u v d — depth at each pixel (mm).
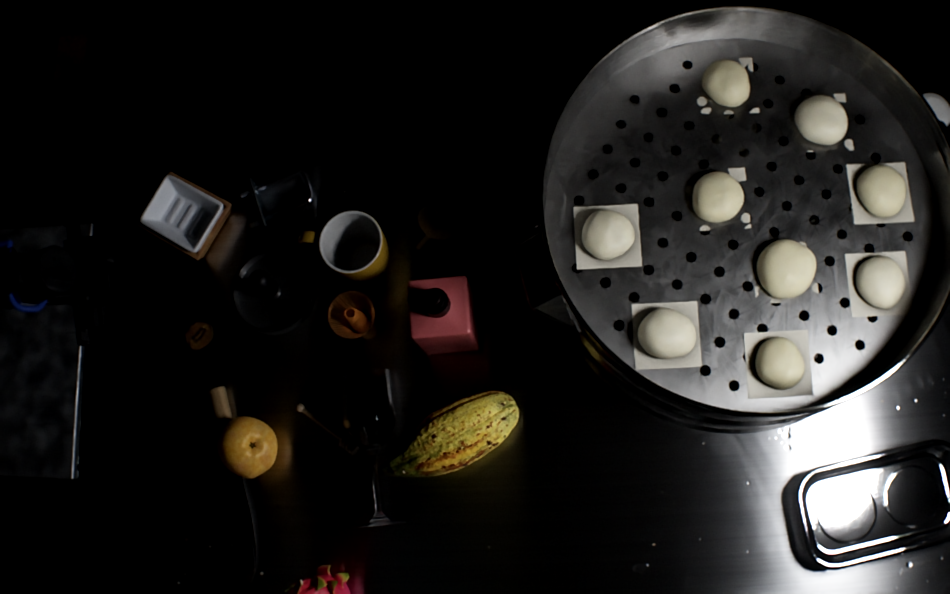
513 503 1262
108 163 2363
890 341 1111
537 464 1271
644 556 1225
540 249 1130
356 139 1418
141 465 1333
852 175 1167
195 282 1392
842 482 1203
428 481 1282
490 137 1301
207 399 1346
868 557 1149
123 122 2387
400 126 1415
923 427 1220
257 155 1431
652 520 1235
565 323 1158
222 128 2346
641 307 1158
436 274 1353
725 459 1244
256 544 1283
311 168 1415
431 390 1313
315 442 1313
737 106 1208
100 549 2116
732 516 1224
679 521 1231
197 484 1317
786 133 1191
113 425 1926
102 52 2452
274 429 1324
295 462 1309
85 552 2118
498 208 1366
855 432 1231
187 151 1448
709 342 1138
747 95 1195
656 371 1137
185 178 1437
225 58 2397
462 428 1212
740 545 1213
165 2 2467
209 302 1382
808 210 1163
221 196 1422
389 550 1265
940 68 2172
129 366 1372
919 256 1132
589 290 1171
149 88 2403
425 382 1316
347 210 1392
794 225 1161
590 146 1217
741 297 1147
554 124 1135
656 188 1193
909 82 1098
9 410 1429
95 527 2131
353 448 1284
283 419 1326
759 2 2267
